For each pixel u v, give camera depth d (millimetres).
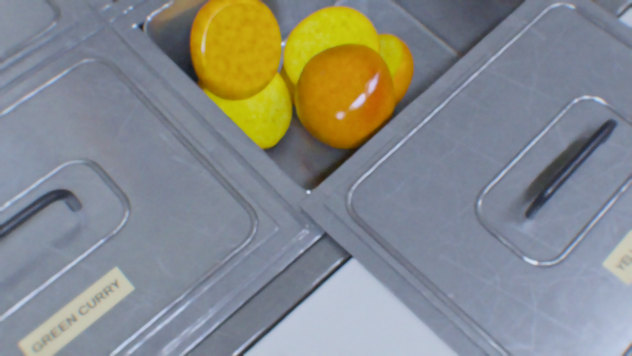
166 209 505
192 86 563
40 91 550
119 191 509
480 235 492
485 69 557
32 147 528
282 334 466
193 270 484
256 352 460
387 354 460
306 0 750
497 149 524
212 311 478
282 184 523
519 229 494
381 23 779
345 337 465
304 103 640
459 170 516
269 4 707
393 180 511
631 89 550
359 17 682
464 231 493
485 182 511
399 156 521
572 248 485
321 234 508
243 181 520
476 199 504
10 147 528
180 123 543
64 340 460
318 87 631
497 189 509
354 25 681
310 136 712
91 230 497
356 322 470
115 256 488
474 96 546
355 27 680
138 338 462
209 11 627
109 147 528
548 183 474
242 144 538
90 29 585
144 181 515
